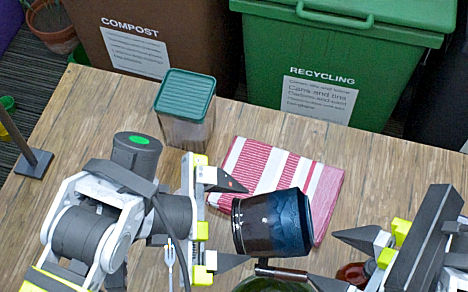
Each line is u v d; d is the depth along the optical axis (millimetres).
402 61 1341
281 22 1329
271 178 1106
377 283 659
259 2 1257
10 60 2380
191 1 1384
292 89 1557
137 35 1579
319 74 1467
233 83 2171
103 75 1248
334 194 1077
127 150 613
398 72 1381
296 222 709
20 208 1086
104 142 1161
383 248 677
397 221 707
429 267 529
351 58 1379
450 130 1537
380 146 1153
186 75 1080
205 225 681
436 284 584
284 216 714
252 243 725
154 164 638
